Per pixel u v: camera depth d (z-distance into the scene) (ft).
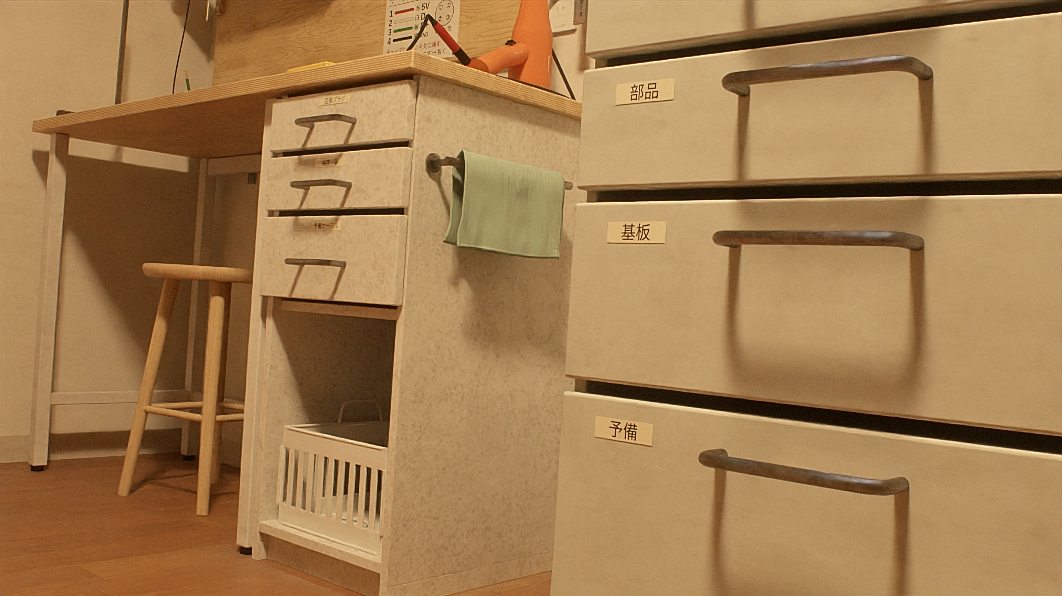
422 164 4.435
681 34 2.284
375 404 5.567
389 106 4.438
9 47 6.960
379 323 5.566
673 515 2.231
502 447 4.902
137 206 7.747
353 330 5.431
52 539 5.107
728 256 2.176
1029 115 1.782
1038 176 1.781
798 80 2.087
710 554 2.164
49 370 6.874
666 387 2.263
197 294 7.722
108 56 7.514
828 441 2.003
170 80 7.908
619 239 2.368
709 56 2.233
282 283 4.892
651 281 2.304
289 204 4.889
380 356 5.581
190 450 7.722
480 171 4.459
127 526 5.510
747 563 2.105
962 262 1.849
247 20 7.648
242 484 5.133
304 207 4.808
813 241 1.929
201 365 7.769
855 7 2.012
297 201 4.847
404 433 4.418
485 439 4.809
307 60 7.107
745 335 2.138
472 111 4.655
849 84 2.013
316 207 4.746
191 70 8.043
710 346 2.193
